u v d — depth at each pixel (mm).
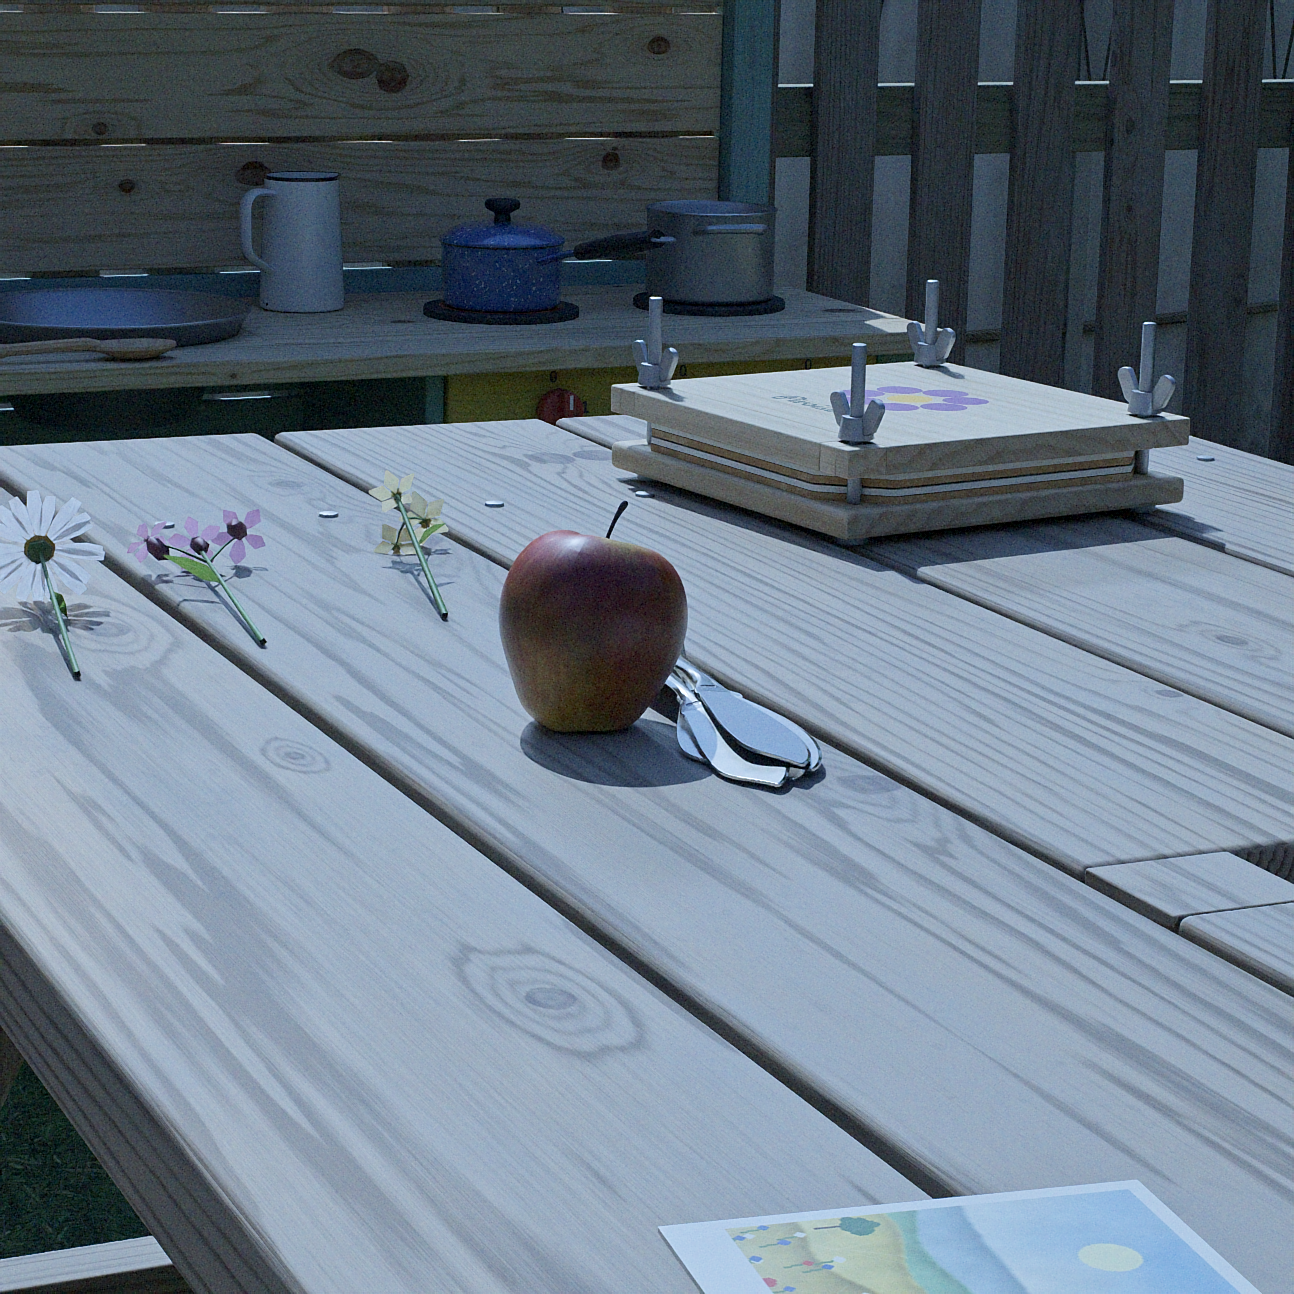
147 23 3100
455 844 909
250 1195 670
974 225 4898
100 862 886
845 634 1167
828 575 1262
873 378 1478
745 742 988
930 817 945
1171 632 1181
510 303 3063
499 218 3092
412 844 908
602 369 2982
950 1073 746
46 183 3095
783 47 4679
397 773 987
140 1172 730
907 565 1287
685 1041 762
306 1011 776
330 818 931
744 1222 659
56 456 1470
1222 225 3699
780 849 911
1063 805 961
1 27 3045
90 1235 2378
